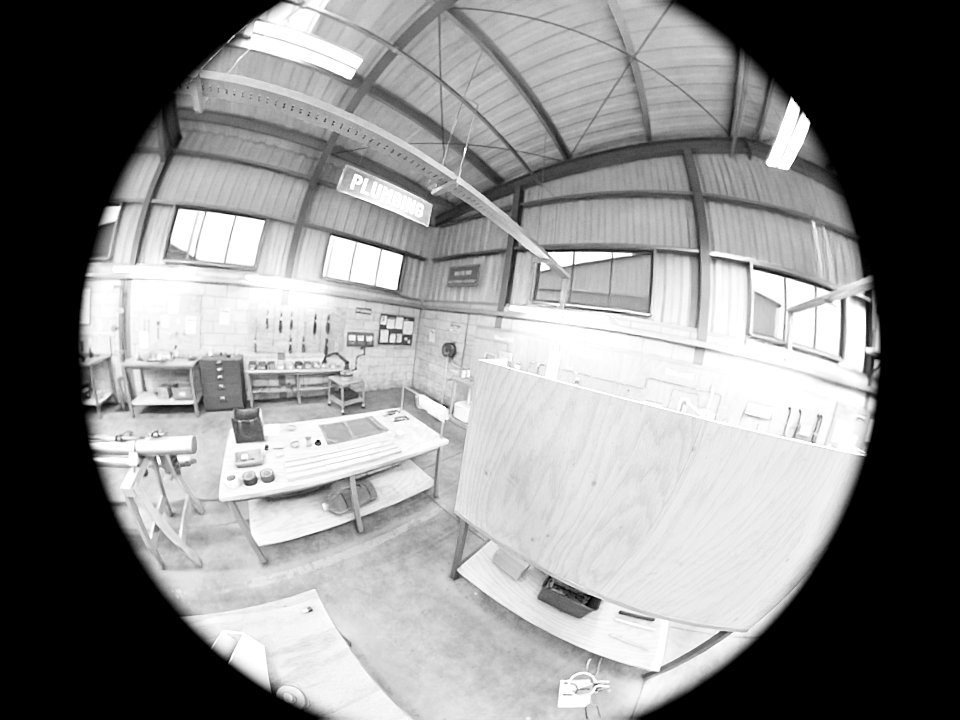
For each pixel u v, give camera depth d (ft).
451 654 1.744
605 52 2.932
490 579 3.496
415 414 13.996
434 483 6.908
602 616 2.179
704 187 5.824
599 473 2.038
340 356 12.213
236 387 7.603
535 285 12.479
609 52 2.854
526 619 2.429
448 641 2.055
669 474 1.539
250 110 3.344
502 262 14.301
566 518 2.217
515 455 2.756
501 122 8.471
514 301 13.645
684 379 6.980
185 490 1.835
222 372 6.890
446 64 4.668
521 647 1.951
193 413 5.358
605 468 2.002
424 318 18.573
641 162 7.845
